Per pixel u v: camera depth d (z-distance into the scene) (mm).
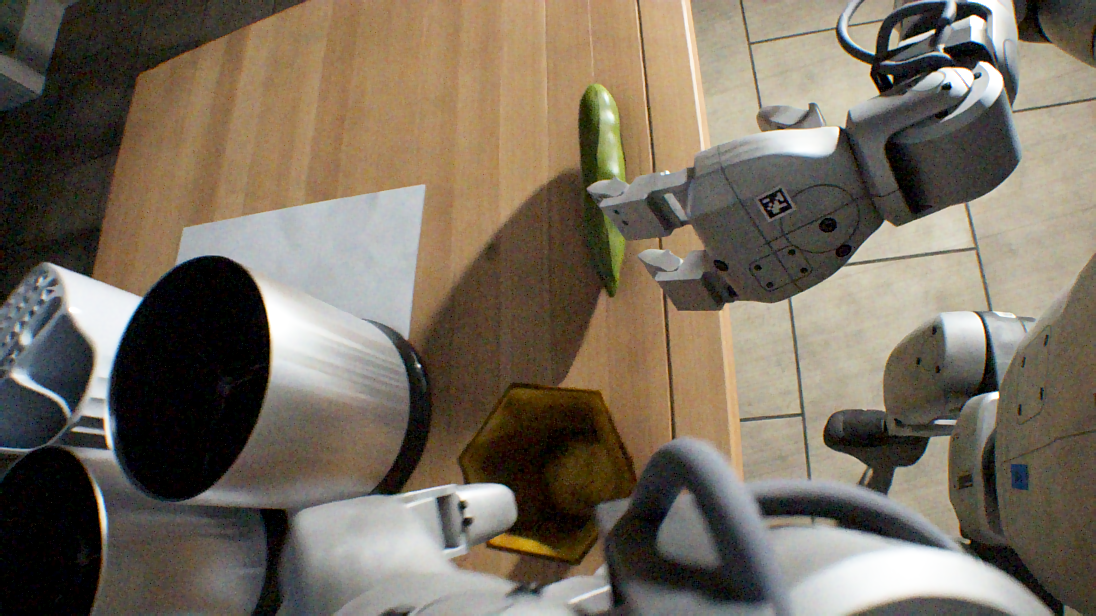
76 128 2521
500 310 524
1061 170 1213
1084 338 267
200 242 673
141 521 406
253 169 673
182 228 692
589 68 557
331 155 636
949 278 1243
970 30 262
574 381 488
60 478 464
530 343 508
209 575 449
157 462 418
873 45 1422
